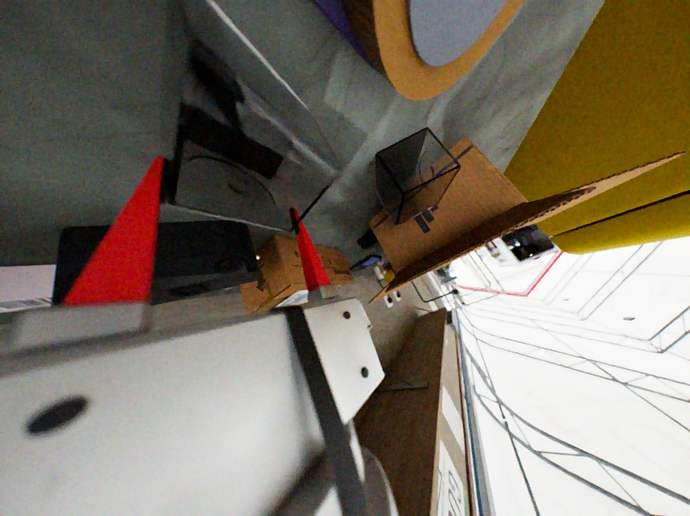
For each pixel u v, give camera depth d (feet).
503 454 6.800
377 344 2.323
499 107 0.694
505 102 0.683
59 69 0.240
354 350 0.330
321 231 0.974
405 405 1.445
